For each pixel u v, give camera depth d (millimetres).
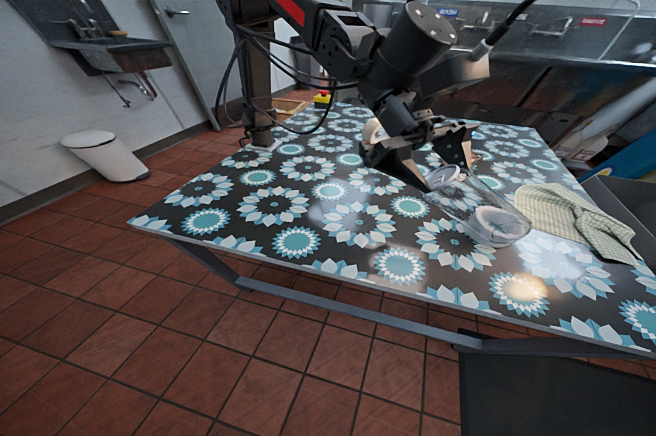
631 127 1828
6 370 731
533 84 1402
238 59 428
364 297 984
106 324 850
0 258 1032
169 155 1795
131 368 752
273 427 664
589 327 314
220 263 673
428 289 345
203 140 2024
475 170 628
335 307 749
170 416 671
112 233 1175
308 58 3070
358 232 427
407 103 244
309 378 757
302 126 799
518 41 1626
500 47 1679
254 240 399
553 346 470
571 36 1536
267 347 820
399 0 1614
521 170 643
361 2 1668
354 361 802
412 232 434
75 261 1042
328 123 834
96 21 1198
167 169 1647
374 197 511
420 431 676
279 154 638
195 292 960
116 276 996
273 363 786
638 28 1430
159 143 1801
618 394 765
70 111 1274
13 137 1119
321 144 700
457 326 912
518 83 1410
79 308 887
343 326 888
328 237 413
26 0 1004
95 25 1197
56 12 1092
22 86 1091
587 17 1446
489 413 710
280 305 940
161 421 662
